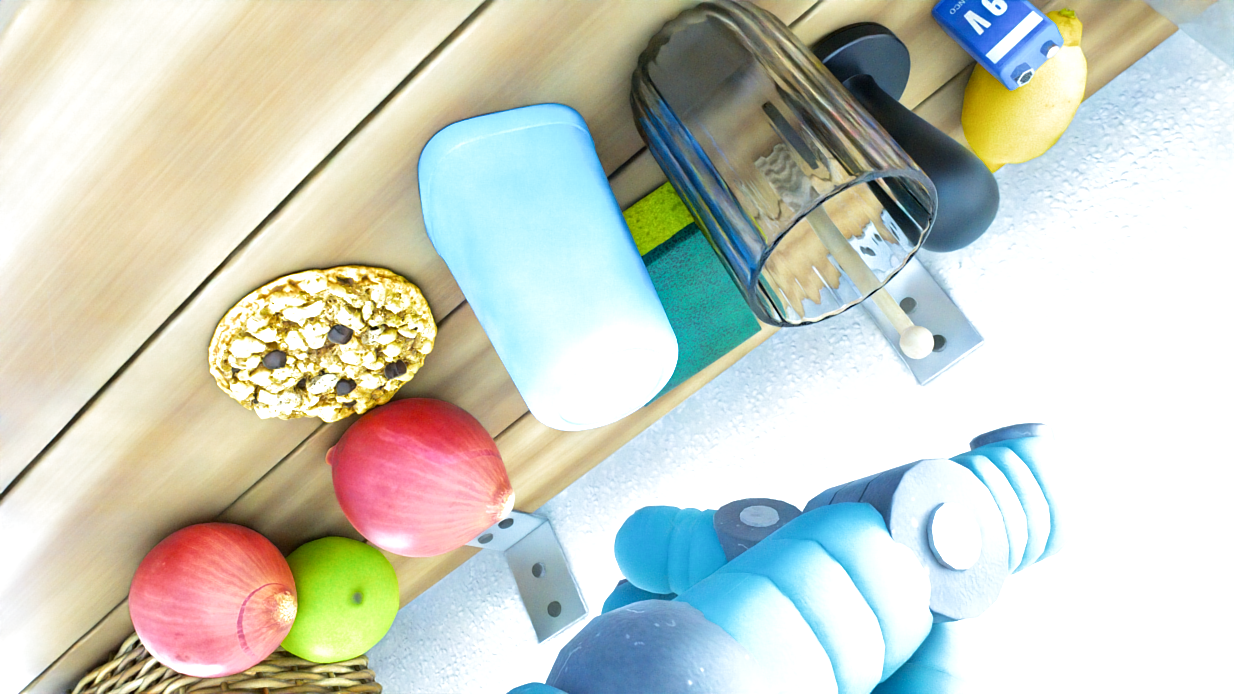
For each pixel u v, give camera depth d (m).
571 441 0.486
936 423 0.443
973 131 0.364
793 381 0.493
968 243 0.303
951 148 0.295
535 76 0.281
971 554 0.071
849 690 0.063
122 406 0.318
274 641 0.372
